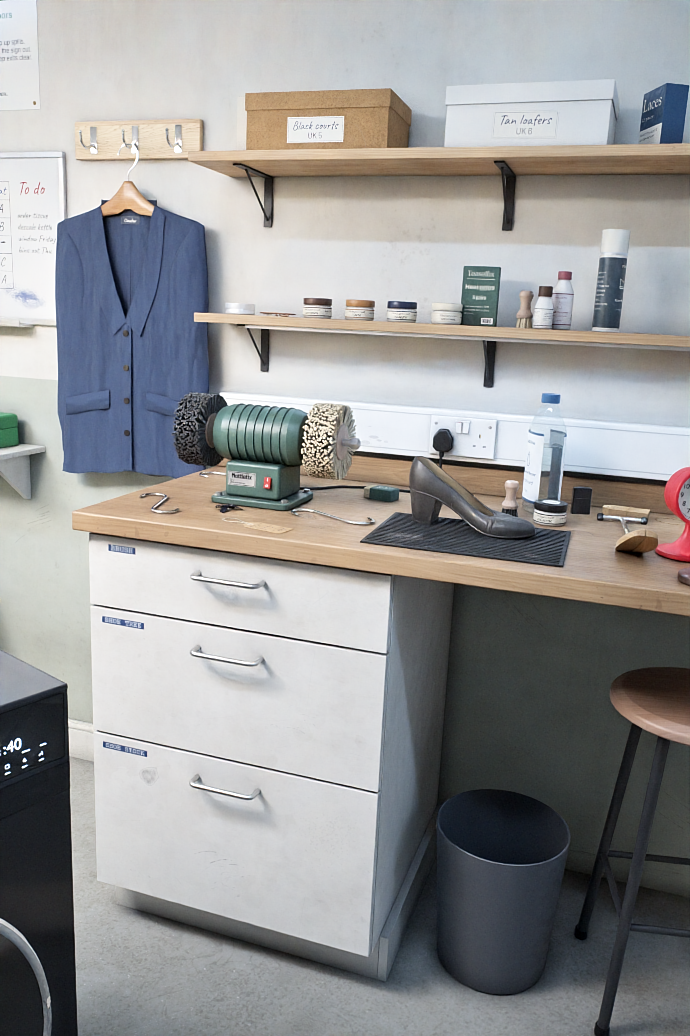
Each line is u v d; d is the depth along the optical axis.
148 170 2.045
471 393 1.907
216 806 1.646
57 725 0.980
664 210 1.709
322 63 1.864
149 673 1.632
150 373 2.077
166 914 1.831
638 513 1.723
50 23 2.049
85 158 2.072
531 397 1.867
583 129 1.554
